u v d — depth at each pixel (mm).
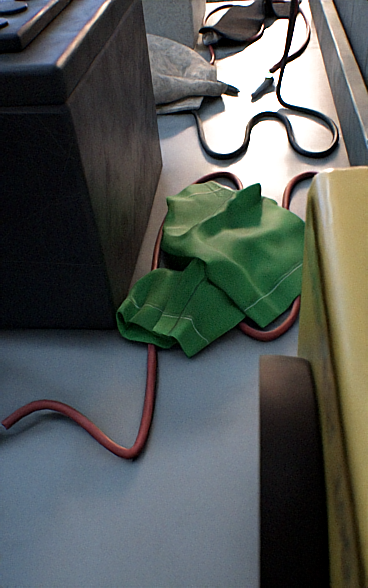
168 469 326
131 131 456
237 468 323
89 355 401
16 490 323
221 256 418
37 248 370
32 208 349
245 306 407
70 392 376
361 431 106
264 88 762
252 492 310
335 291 138
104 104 377
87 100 340
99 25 362
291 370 163
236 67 834
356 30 680
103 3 384
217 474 321
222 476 319
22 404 371
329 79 746
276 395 150
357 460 103
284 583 124
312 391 153
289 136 632
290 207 529
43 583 282
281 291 426
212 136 660
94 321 411
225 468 323
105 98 379
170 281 423
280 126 667
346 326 127
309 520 128
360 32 653
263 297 415
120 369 389
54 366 396
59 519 307
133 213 463
